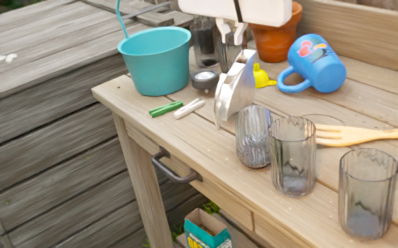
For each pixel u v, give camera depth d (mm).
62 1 1799
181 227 1687
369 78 882
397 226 550
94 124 1288
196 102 887
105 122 1308
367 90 842
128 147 1069
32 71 1160
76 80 1203
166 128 830
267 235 690
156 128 835
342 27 954
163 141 805
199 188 822
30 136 1180
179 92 951
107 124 1315
